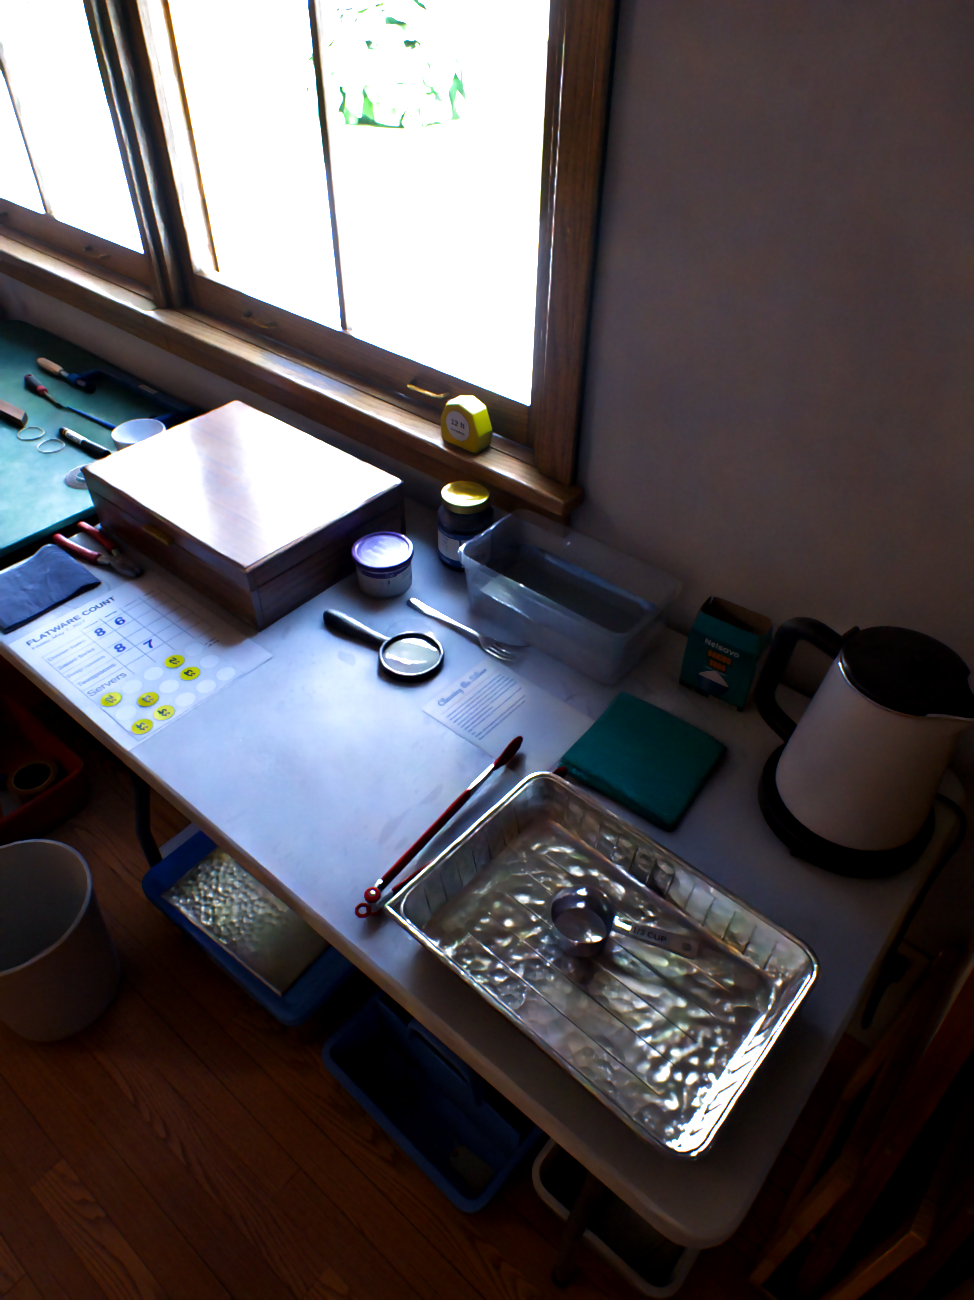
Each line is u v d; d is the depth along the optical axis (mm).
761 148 820
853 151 772
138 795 1482
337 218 1286
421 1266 1266
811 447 943
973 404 816
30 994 1361
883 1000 1333
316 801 965
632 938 846
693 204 889
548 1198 1245
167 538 1193
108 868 1750
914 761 813
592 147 908
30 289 1961
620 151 910
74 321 1903
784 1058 766
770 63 779
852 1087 1387
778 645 919
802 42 755
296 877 894
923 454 869
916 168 748
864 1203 993
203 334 1538
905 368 838
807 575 1029
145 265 1663
